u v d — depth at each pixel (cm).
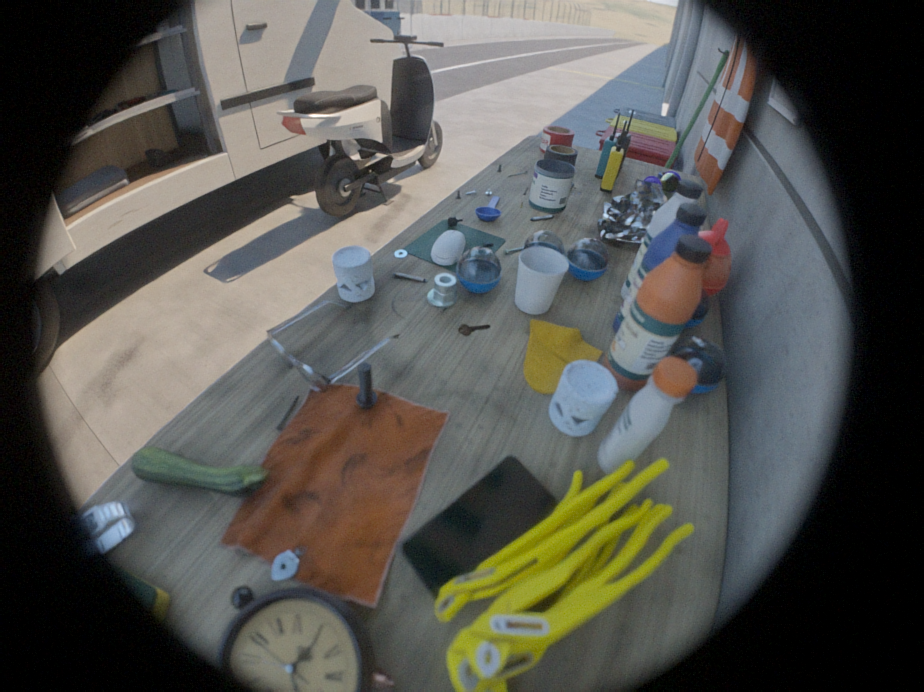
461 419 45.2
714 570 32.0
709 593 30.4
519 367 51.7
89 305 183.2
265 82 207.3
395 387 48.4
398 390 48.0
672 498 38.1
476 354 53.2
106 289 194.0
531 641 23.0
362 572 32.3
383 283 64.9
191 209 268.5
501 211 87.4
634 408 34.6
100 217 153.7
